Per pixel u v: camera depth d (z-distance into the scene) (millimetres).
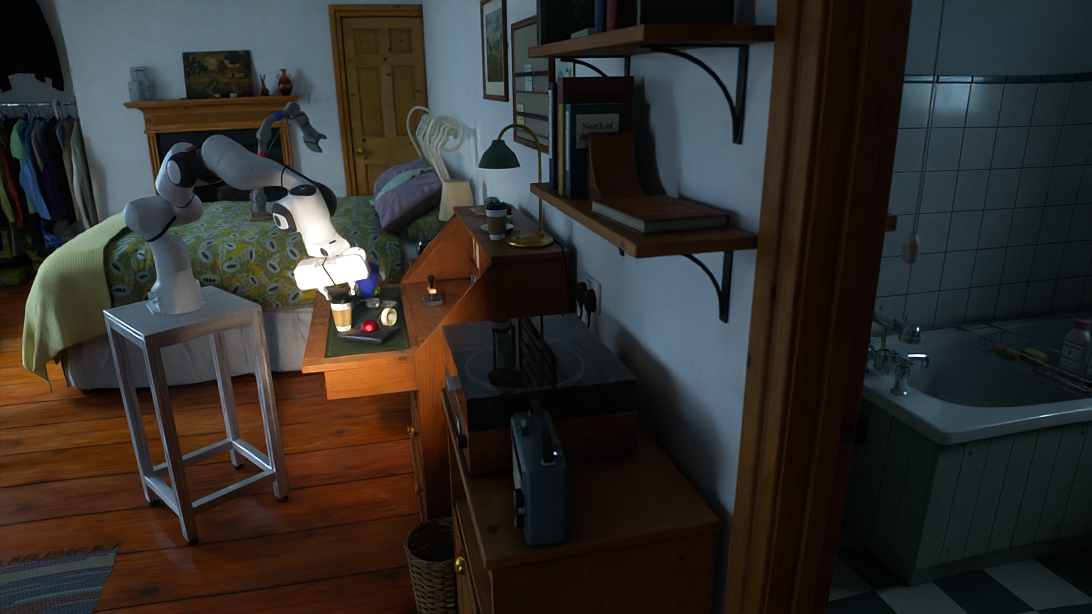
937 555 2036
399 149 5980
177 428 3151
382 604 2070
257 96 5580
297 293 3544
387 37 5691
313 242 1823
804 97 877
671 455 1425
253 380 3657
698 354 1261
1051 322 2698
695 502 1216
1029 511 2081
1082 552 2222
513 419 1227
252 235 3584
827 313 955
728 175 1101
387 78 5786
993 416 1951
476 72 3361
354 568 2227
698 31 905
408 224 3711
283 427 3152
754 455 1060
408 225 3718
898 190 2418
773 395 1009
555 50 1285
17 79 5426
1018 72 2404
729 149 1091
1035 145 2506
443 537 2077
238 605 2063
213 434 3095
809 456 1026
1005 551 2145
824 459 1019
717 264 1161
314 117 5743
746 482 1087
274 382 3630
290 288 3522
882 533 2162
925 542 2004
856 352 988
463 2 3563
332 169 5900
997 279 2653
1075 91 2474
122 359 2384
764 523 1065
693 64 1183
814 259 924
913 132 2362
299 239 3603
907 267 2528
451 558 2095
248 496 2625
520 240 1987
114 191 5542
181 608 2045
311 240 1822
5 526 2439
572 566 1131
